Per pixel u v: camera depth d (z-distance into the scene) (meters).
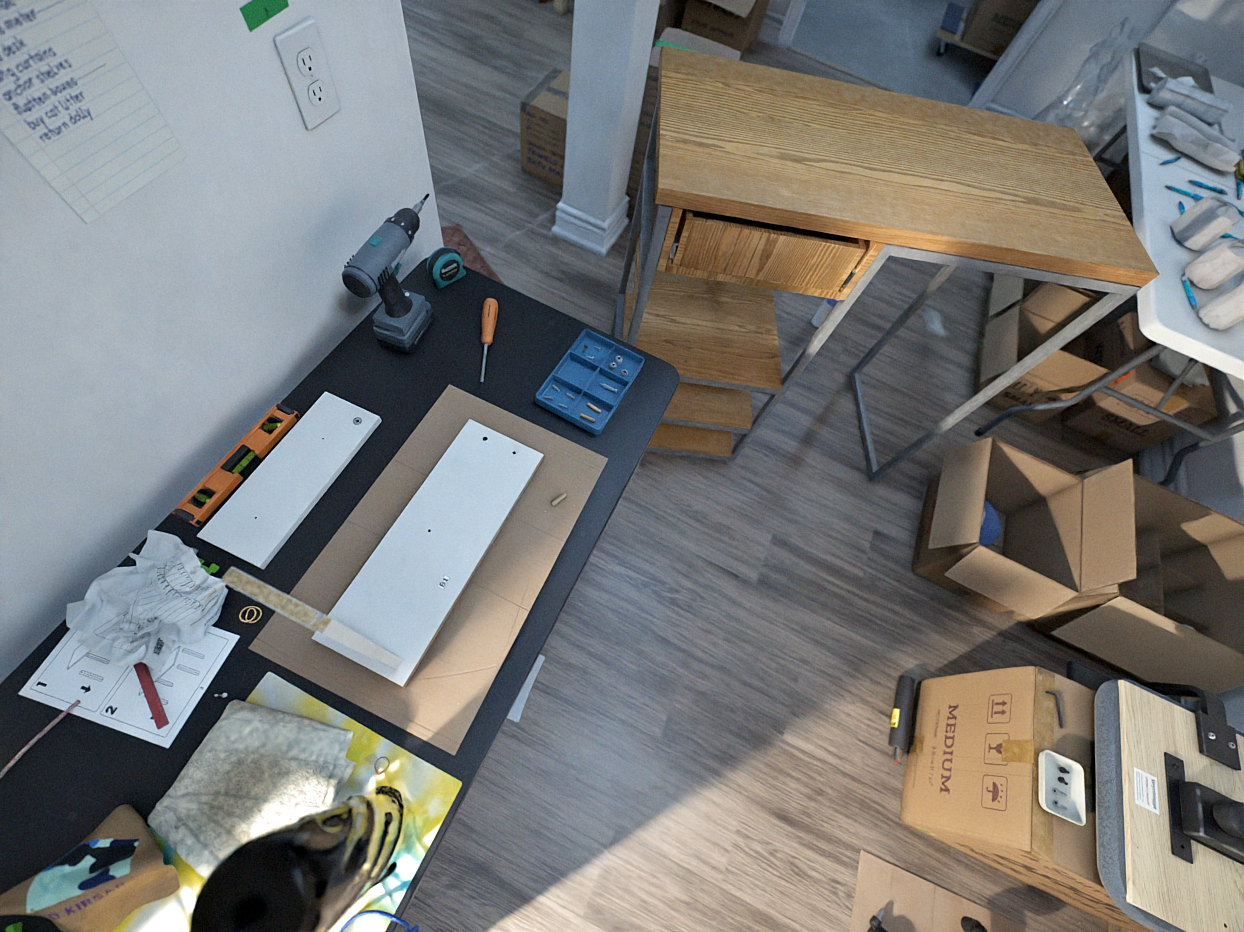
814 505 1.843
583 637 1.530
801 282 1.121
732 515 1.779
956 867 1.404
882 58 3.440
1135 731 1.127
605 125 1.813
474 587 0.820
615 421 1.001
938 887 1.374
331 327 1.000
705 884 1.307
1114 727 1.135
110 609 0.725
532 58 2.844
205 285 0.731
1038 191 1.129
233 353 0.824
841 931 1.305
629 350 1.053
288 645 0.747
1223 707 1.169
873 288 2.406
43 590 0.715
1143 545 1.775
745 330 1.520
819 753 1.482
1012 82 2.978
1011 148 1.194
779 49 3.292
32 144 0.505
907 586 1.755
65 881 0.551
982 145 1.182
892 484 1.932
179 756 0.676
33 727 0.668
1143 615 1.450
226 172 0.687
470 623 0.795
